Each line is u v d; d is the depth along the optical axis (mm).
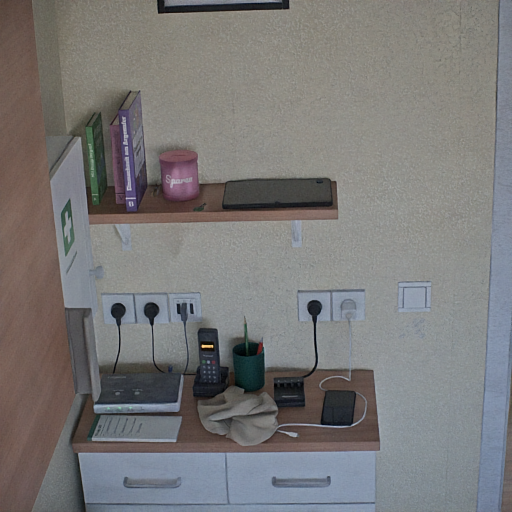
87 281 2163
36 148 1113
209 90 2602
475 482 2995
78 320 1229
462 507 3028
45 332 1137
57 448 2494
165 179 2568
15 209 1033
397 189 2679
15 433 1014
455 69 2559
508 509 3660
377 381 2884
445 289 2775
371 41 2542
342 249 2745
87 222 2173
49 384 1148
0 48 986
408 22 2521
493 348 2825
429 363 2858
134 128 2507
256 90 2598
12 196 1023
